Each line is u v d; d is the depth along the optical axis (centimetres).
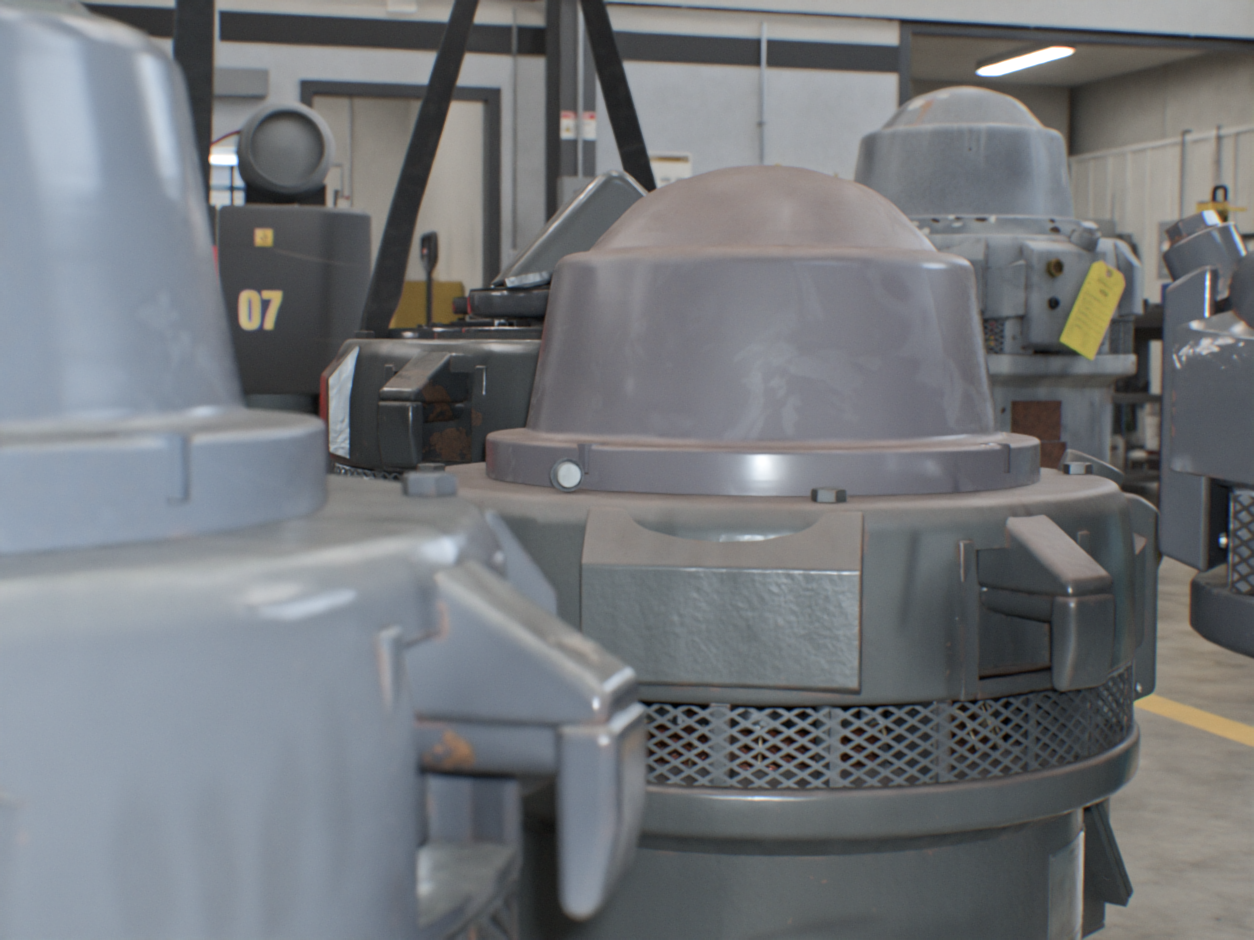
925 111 347.0
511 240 1188.1
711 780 119.0
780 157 1233.4
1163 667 425.8
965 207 337.8
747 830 118.2
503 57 1179.9
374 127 1518.7
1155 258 1556.2
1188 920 238.5
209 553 52.7
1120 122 1629.9
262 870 50.4
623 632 118.4
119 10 1114.9
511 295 189.3
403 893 55.4
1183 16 1307.4
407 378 175.1
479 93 1175.6
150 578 49.1
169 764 48.2
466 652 58.2
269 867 50.6
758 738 129.6
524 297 188.3
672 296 129.7
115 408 58.5
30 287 56.4
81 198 58.5
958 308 134.8
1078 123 1696.0
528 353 174.3
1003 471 131.5
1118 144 1635.7
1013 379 330.9
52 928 46.1
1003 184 338.5
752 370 127.6
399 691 55.4
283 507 62.3
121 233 60.0
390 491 74.9
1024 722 131.0
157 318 61.1
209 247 67.3
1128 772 132.8
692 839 121.6
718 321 128.4
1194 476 121.3
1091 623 118.9
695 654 117.8
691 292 129.2
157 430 59.3
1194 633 476.3
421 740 59.6
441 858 63.8
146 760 47.7
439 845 65.4
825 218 133.0
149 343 60.5
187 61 582.5
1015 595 122.6
